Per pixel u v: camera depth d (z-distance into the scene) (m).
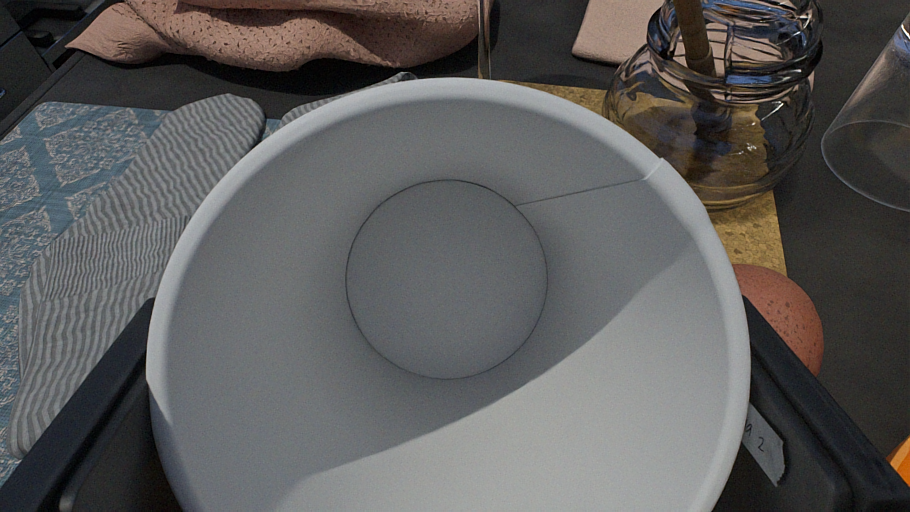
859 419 0.224
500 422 0.132
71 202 0.315
